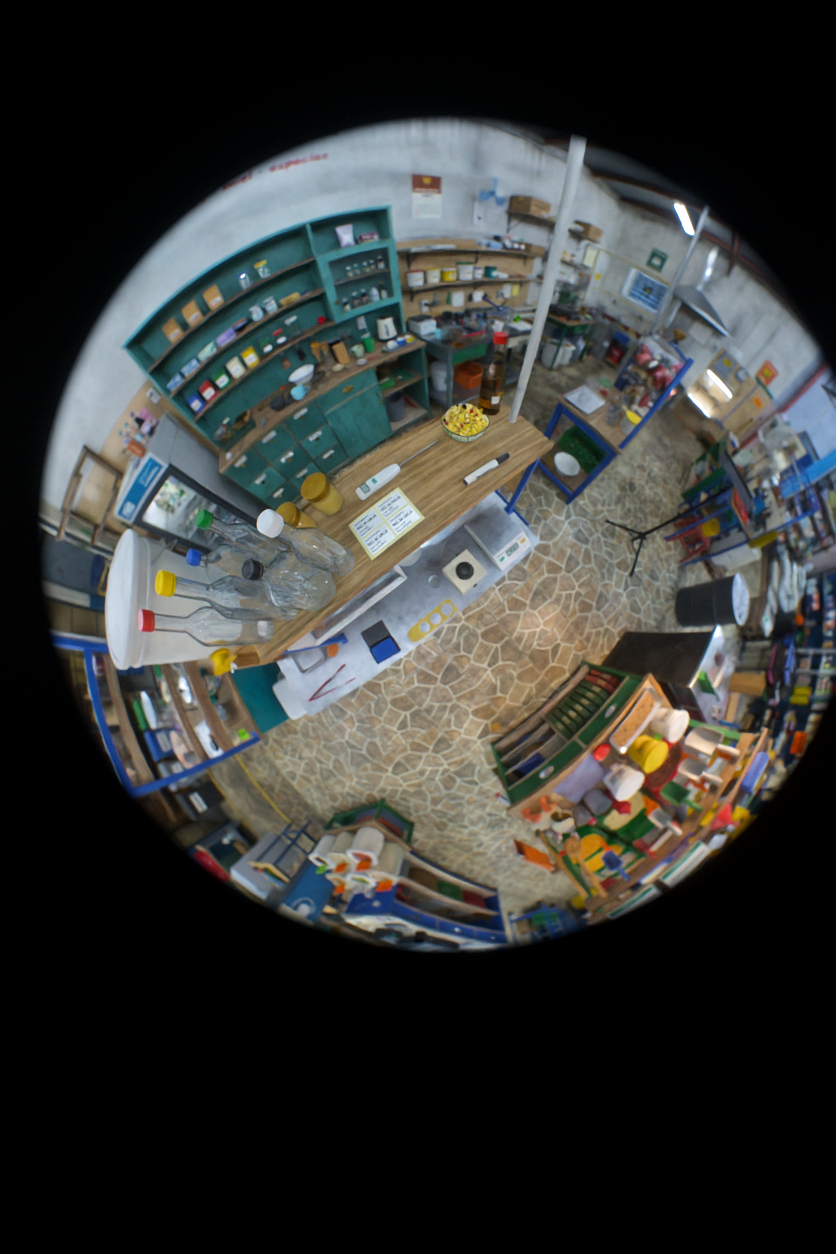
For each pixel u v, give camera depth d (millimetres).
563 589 1700
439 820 977
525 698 1416
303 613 397
